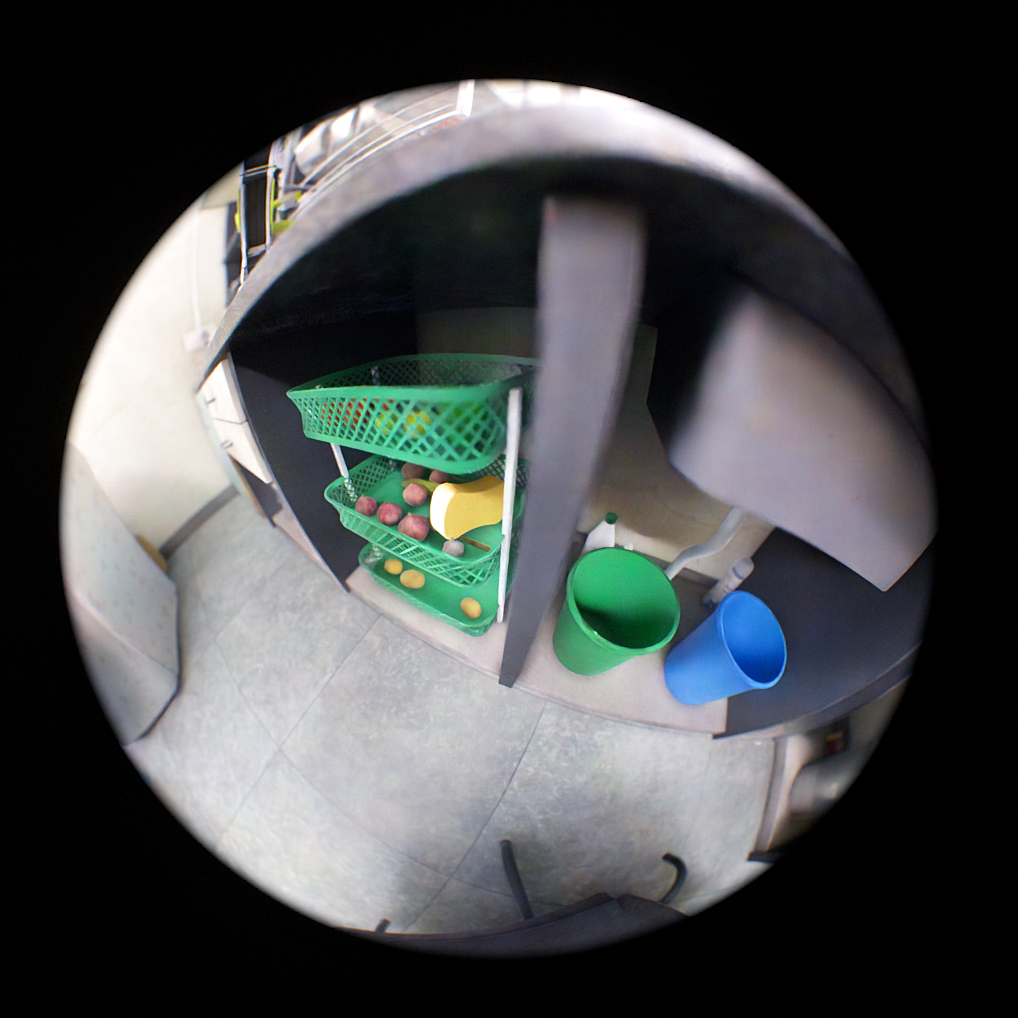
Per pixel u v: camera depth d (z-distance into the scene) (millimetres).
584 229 52
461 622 535
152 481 502
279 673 489
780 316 55
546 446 128
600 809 301
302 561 821
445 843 239
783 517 131
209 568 701
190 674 337
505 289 276
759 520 509
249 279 78
